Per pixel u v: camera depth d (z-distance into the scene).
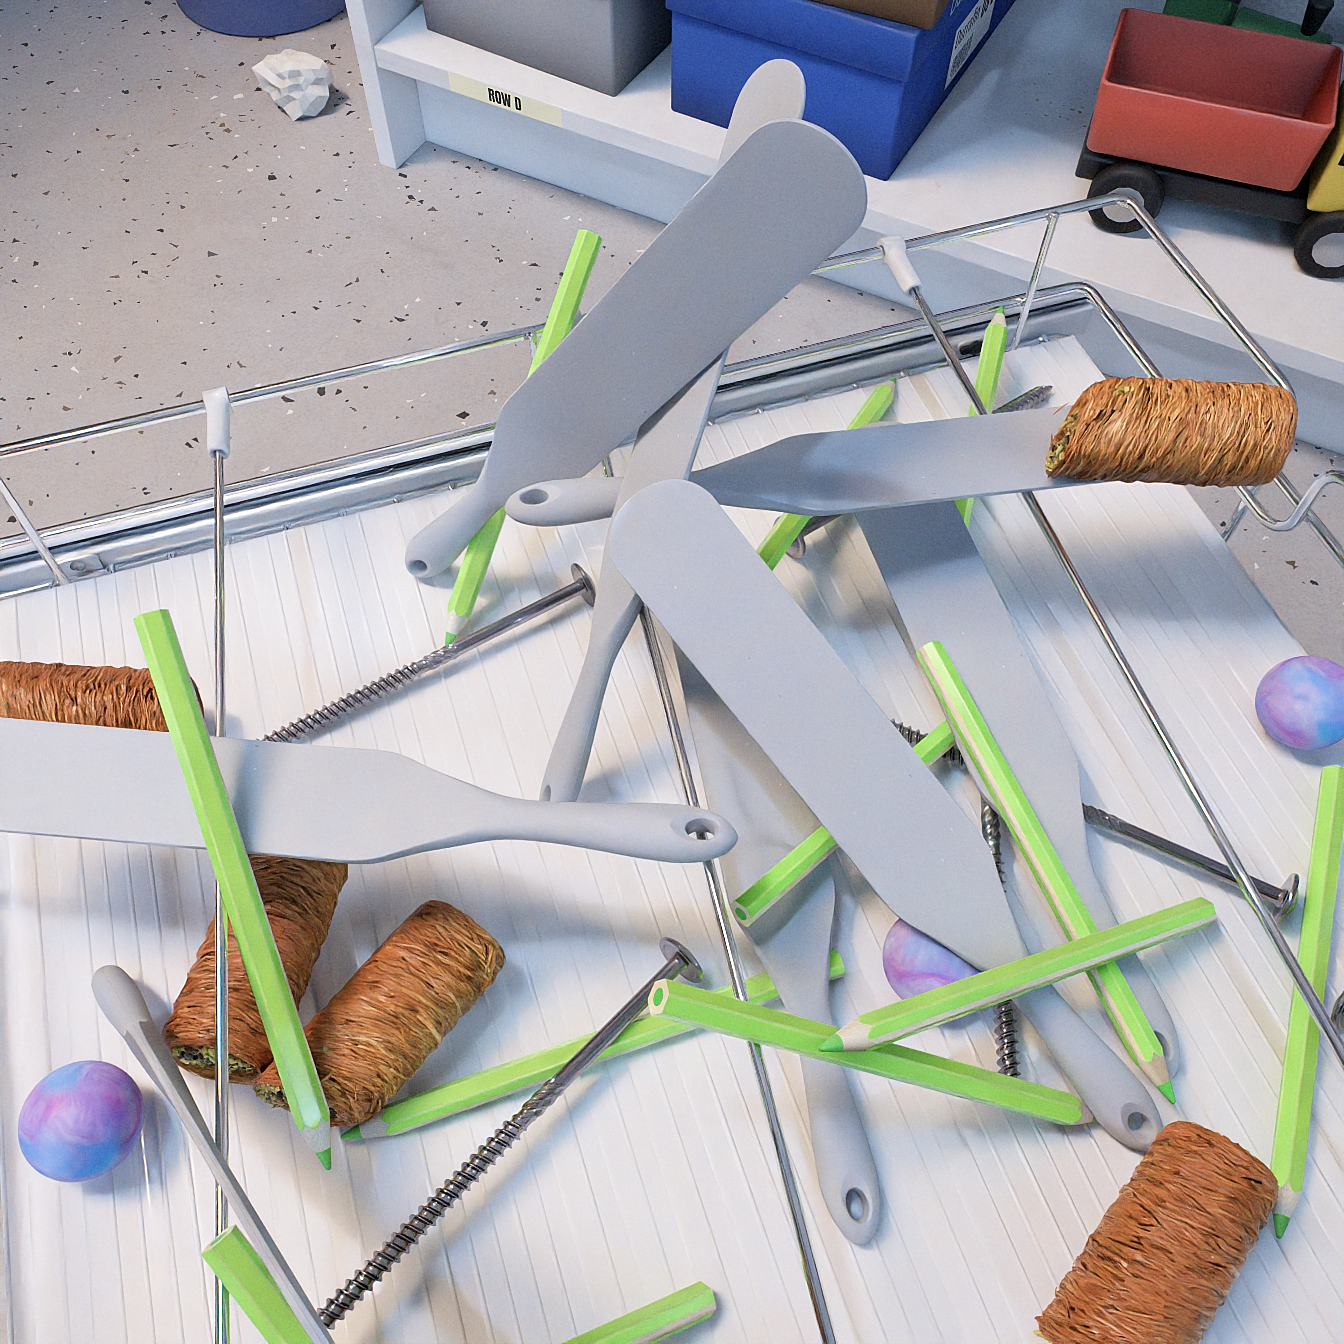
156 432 1.003
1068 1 1.126
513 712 0.499
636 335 0.402
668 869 0.463
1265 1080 0.423
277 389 0.492
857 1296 0.387
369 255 1.118
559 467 0.457
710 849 0.377
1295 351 0.895
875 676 0.509
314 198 1.160
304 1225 0.397
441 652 0.501
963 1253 0.394
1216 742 0.493
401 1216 0.399
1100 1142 0.412
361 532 0.547
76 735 0.406
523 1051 0.427
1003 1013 0.425
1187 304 0.914
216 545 0.450
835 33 0.910
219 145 1.201
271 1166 0.407
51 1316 0.383
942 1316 0.385
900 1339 0.381
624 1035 0.420
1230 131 0.867
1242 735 0.495
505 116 1.137
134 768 0.399
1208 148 0.882
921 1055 0.377
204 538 0.550
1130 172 0.912
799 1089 0.421
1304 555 0.942
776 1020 0.351
